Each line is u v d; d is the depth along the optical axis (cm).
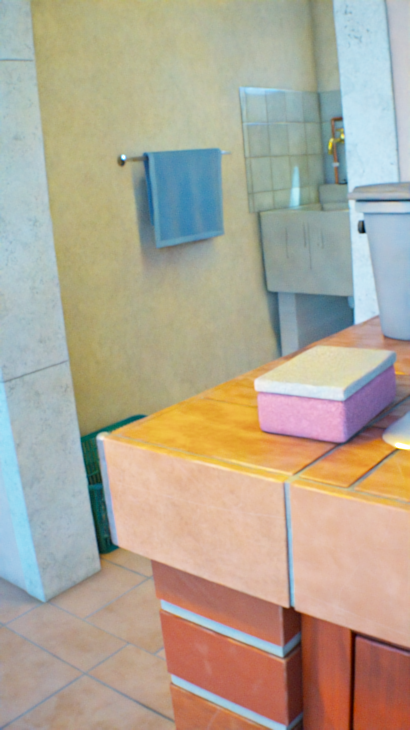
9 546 194.4
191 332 284.7
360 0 91.2
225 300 298.7
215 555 44.9
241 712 52.2
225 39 280.2
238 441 46.0
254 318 315.3
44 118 219.1
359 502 36.8
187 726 56.9
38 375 180.2
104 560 209.4
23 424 178.2
